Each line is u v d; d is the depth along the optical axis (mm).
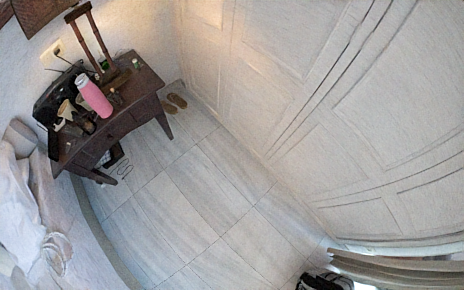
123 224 844
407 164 277
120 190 934
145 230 855
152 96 673
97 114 521
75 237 446
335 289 490
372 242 551
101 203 870
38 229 258
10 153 219
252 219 962
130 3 498
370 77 273
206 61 823
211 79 917
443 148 142
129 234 824
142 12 597
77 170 548
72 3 157
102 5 389
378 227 489
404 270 256
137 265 744
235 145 1159
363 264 537
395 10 109
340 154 517
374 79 267
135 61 615
